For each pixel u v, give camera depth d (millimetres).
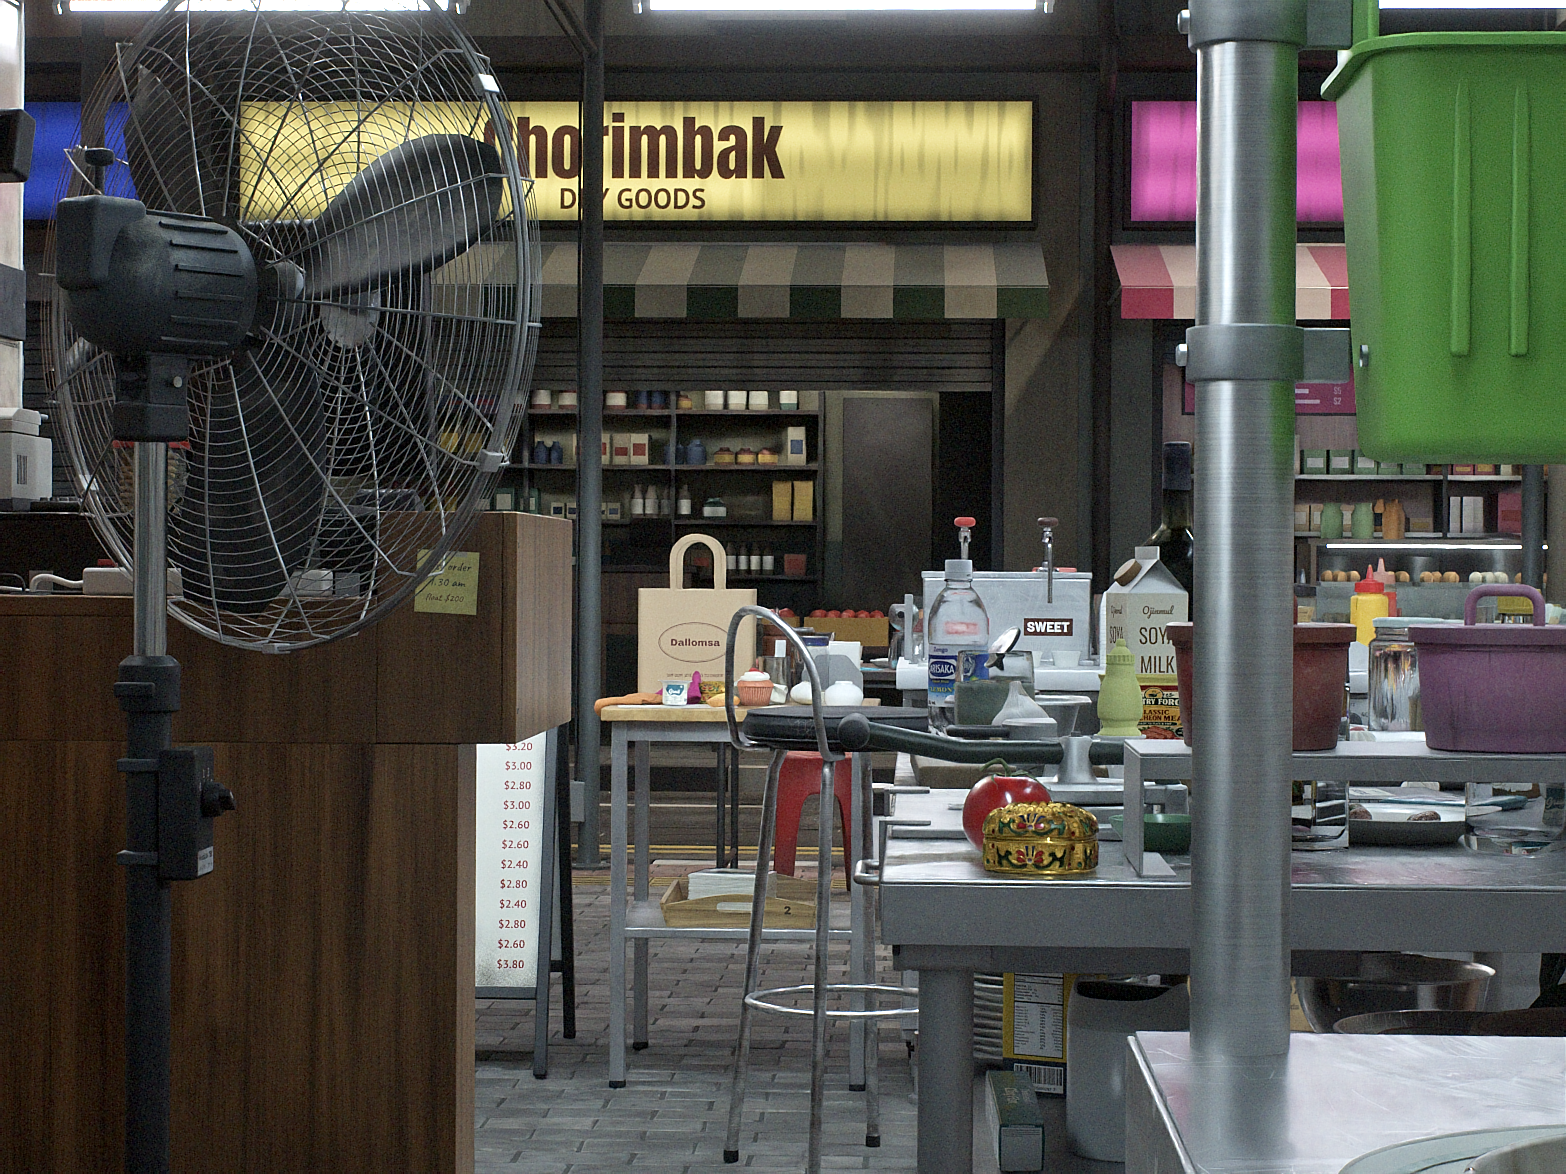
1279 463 966
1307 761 2009
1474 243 925
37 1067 3598
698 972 7646
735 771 9147
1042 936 1993
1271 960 967
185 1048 3590
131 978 3193
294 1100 3584
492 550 3568
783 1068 6180
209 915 3587
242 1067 3586
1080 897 1992
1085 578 6027
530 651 3694
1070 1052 2992
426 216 3189
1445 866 2103
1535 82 920
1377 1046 985
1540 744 2030
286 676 3581
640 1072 6112
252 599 3388
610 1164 5169
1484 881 2002
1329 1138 824
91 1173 3596
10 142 3620
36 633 3595
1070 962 2739
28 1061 3599
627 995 7215
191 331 3176
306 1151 3583
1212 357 965
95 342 3160
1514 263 921
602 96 10252
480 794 6176
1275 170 964
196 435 3561
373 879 3577
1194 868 977
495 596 3568
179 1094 3590
